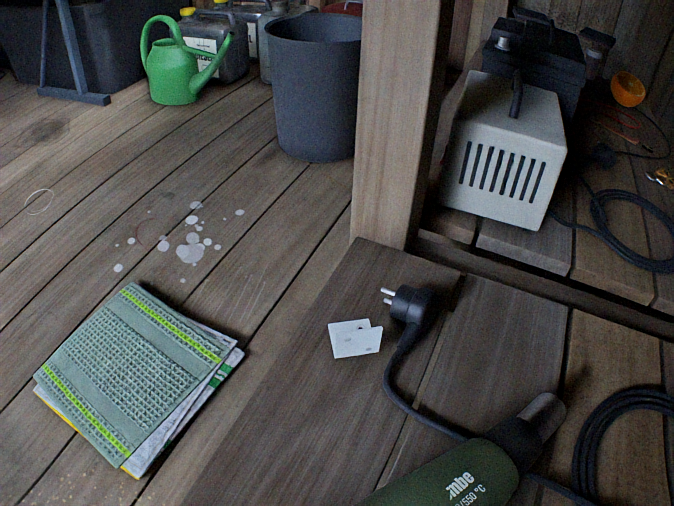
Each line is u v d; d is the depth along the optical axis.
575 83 0.575
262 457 0.332
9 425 0.524
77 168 1.026
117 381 0.589
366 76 0.395
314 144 1.004
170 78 1.213
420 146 0.420
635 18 1.045
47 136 1.171
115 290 0.738
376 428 0.355
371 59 0.382
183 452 0.536
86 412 0.544
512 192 0.510
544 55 0.574
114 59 1.292
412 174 0.444
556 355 0.408
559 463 0.322
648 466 0.309
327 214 0.909
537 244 0.530
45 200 0.927
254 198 0.941
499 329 0.433
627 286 0.481
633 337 0.421
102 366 0.604
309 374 0.392
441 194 0.552
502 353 0.411
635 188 0.649
